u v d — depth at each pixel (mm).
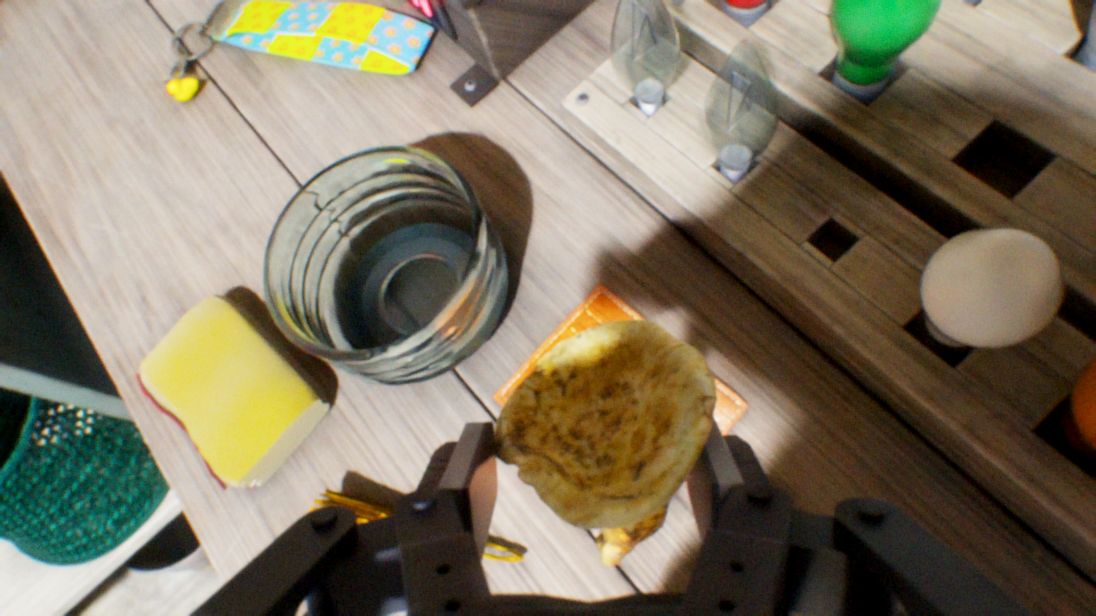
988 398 285
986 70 332
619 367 187
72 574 762
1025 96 323
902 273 311
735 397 329
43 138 510
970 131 323
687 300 355
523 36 418
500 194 404
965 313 244
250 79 484
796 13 368
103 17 546
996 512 292
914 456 306
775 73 357
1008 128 321
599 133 374
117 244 456
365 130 444
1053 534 278
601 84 385
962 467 301
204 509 372
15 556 786
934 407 288
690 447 150
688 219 357
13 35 563
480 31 392
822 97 346
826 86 348
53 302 620
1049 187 306
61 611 761
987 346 252
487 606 98
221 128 473
